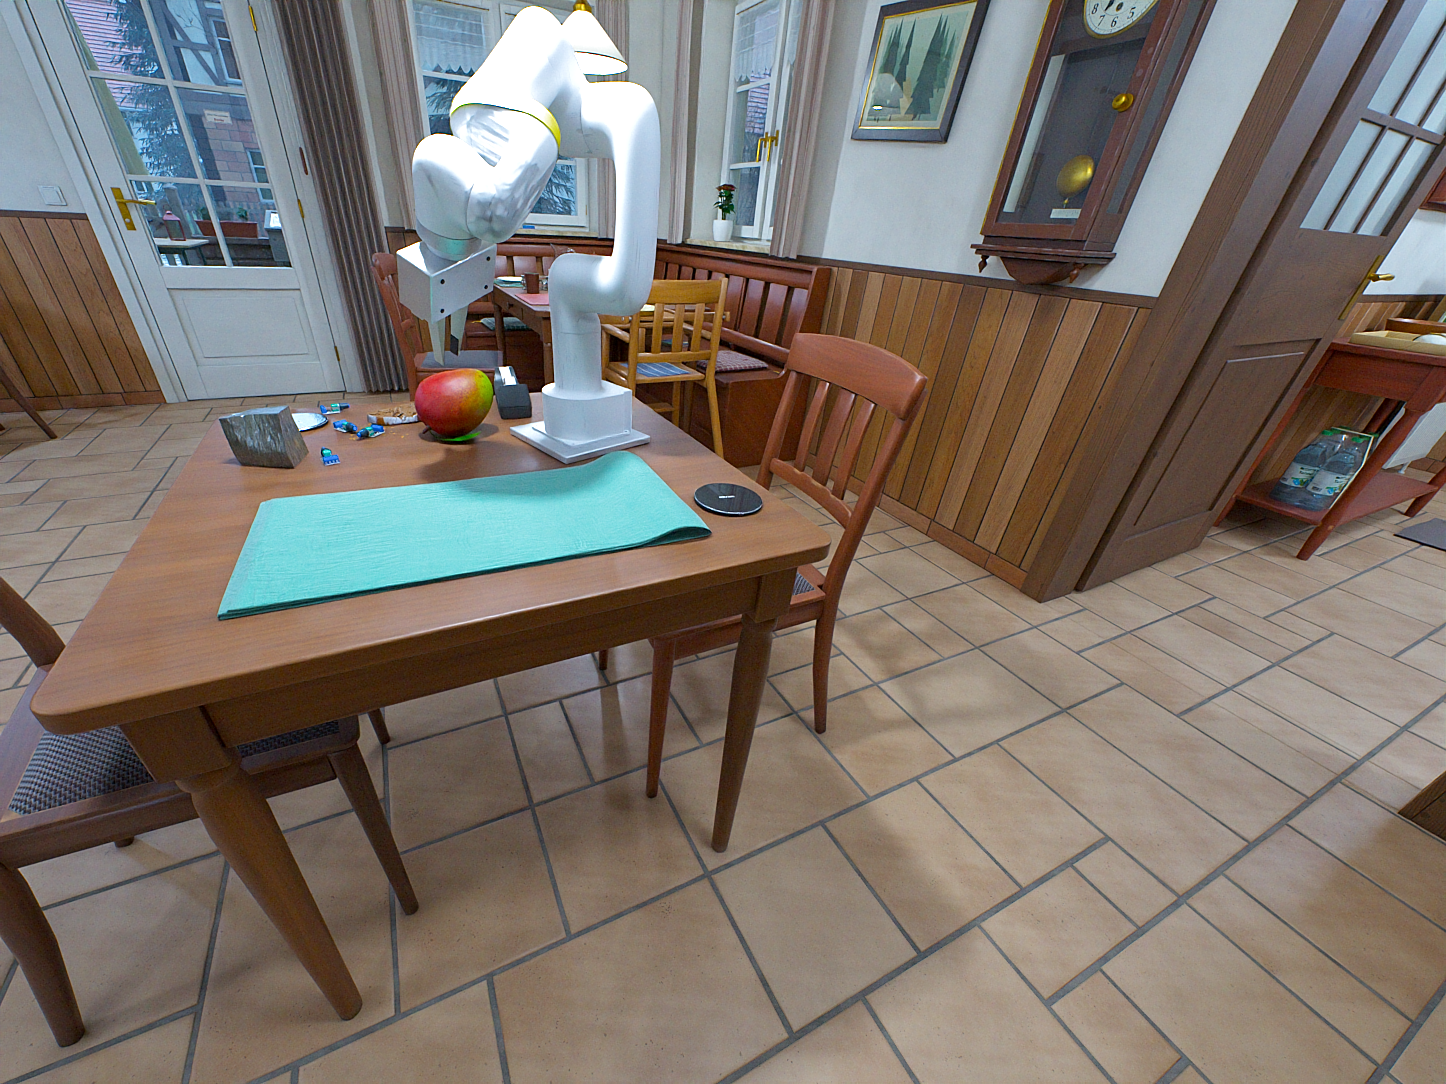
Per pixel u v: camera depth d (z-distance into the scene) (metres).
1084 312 1.673
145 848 1.073
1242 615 1.952
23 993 0.872
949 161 1.969
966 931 1.020
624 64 2.532
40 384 3.070
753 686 0.862
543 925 0.992
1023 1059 0.862
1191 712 1.529
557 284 0.842
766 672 0.859
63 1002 0.781
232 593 0.550
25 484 2.349
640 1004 0.899
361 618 0.539
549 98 0.685
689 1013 0.892
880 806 1.231
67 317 2.986
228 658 0.483
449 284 0.712
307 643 0.505
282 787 0.760
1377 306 2.287
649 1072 0.828
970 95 1.862
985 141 1.846
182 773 0.527
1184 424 1.719
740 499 0.798
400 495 0.753
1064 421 1.779
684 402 2.885
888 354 1.006
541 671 1.541
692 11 3.162
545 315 2.326
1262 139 1.277
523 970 0.931
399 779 1.230
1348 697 1.613
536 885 1.050
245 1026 0.850
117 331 3.096
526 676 1.522
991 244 1.756
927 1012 0.909
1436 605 2.073
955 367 2.089
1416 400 1.986
